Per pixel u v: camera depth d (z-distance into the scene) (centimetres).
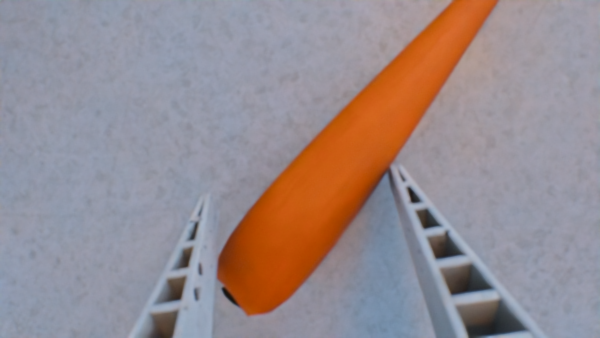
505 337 9.7
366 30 16.9
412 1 16.7
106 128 17.9
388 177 17.3
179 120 17.7
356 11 16.9
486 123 16.8
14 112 18.2
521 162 16.8
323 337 18.0
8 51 18.0
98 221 18.3
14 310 18.9
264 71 17.3
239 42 17.3
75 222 18.4
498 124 16.8
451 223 17.2
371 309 17.7
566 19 16.3
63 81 17.9
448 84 16.8
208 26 17.3
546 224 17.0
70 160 18.2
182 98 17.6
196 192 17.9
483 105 16.8
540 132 16.7
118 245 18.3
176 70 17.5
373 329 17.8
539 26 16.4
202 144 17.7
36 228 18.5
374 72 17.0
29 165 18.3
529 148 16.8
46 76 18.0
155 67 17.6
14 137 18.3
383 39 16.9
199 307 12.8
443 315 10.9
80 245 18.4
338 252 17.6
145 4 17.4
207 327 13.2
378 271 17.6
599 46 16.3
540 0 16.3
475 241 17.2
